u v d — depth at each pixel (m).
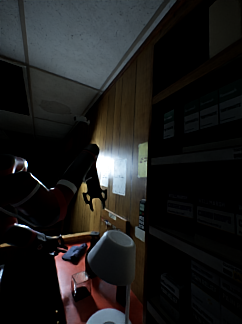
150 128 0.512
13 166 0.864
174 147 0.436
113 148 1.153
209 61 0.346
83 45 0.946
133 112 0.945
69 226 2.240
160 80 0.546
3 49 1.012
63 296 0.709
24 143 4.328
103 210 1.155
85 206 1.636
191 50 0.559
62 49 0.985
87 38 0.896
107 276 0.482
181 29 0.483
